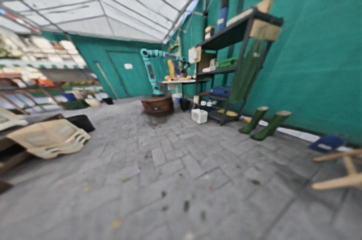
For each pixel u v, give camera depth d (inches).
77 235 14.85
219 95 43.13
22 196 20.65
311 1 24.58
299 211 16.19
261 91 41.74
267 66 37.30
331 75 25.82
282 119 30.51
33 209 18.32
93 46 95.94
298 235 13.79
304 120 33.30
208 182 21.49
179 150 31.80
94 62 102.93
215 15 48.58
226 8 28.12
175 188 20.69
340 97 25.72
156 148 33.37
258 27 23.22
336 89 25.76
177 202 18.24
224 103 65.13
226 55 50.77
